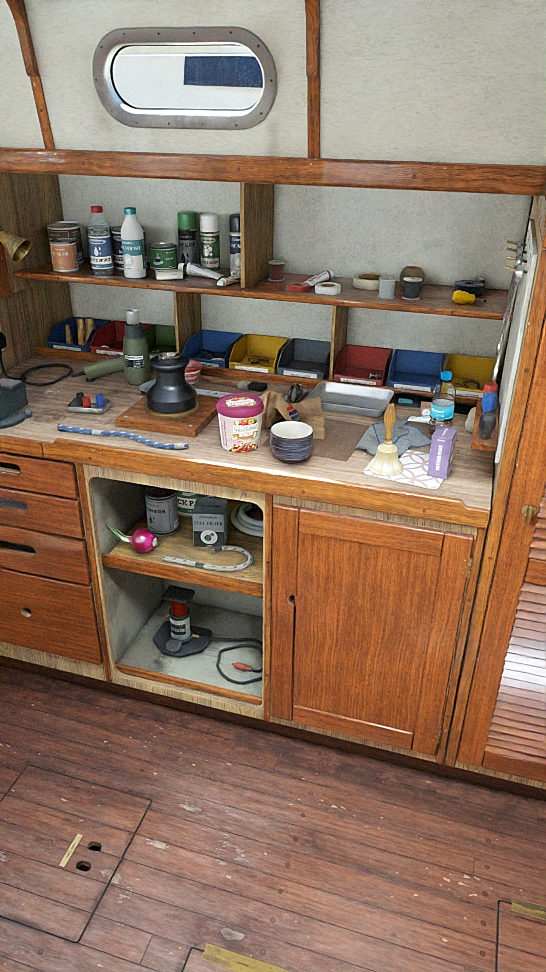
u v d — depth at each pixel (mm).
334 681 1819
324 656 1790
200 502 2000
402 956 1536
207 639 2199
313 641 1777
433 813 1842
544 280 1238
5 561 1968
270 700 1937
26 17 1679
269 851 1746
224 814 1834
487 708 1704
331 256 2123
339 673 1802
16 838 1770
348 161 1649
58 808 1845
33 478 1794
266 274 2137
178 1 1570
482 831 1799
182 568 1870
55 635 2052
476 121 1539
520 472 1403
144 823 1809
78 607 1967
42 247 2237
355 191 2019
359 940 1564
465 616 1613
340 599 1691
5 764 1964
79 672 2124
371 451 1684
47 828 1795
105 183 2226
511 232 1949
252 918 1604
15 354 2214
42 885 1666
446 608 1605
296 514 1607
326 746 2028
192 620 2307
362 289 2009
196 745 2027
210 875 1691
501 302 1897
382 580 1629
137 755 1994
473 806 1861
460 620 1630
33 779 1922
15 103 1818
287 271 2184
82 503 1798
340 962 1524
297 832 1791
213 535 1978
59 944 1551
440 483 1567
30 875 1687
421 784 1919
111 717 2115
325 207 2063
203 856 1733
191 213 2113
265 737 2054
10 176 2042
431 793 1895
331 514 1584
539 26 1408
